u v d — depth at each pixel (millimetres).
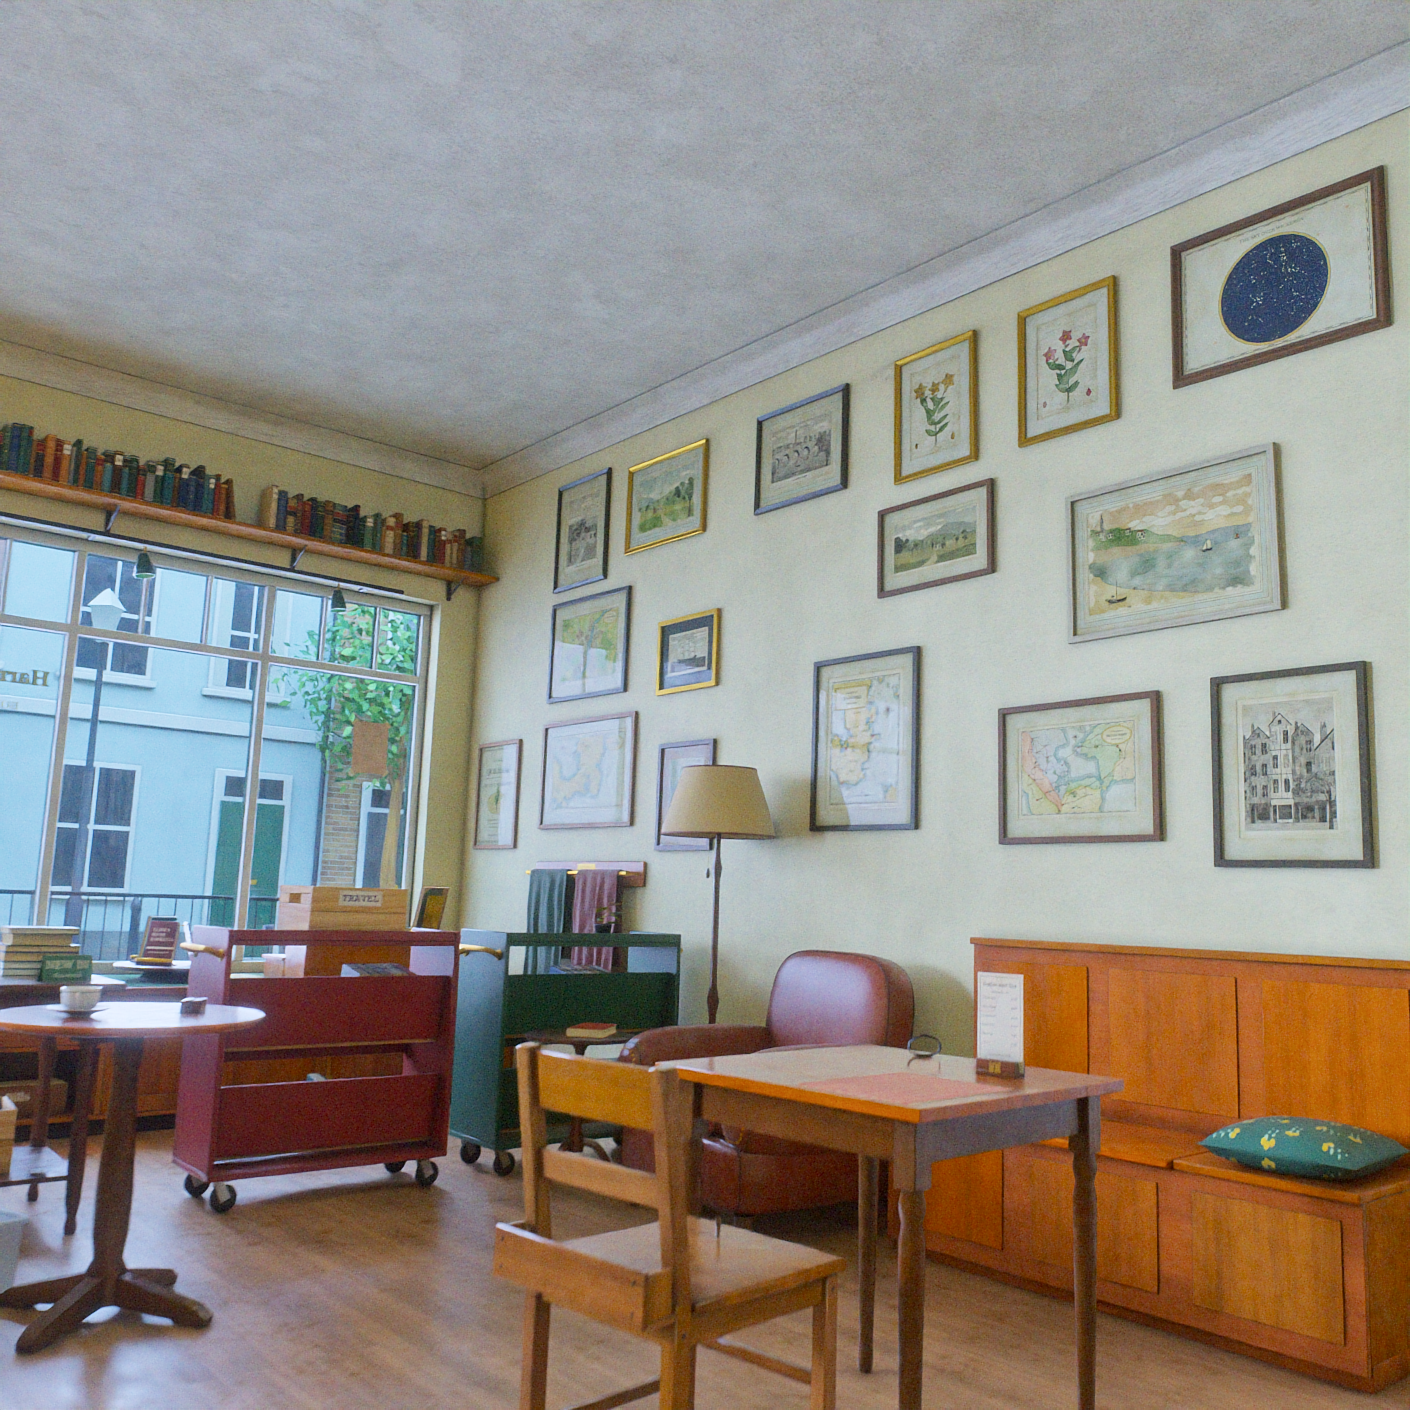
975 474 4718
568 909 6283
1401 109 3649
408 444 7074
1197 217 4131
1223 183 4063
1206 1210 3210
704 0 3484
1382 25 3479
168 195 4568
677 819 5064
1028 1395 2829
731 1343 2357
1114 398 4267
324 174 4403
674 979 5439
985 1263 3701
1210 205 4099
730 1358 3002
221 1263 3603
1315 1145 3057
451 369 6032
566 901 6324
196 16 3610
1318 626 3658
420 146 4219
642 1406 2699
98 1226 3131
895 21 3541
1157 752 3981
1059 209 4443
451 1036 4717
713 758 5657
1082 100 3859
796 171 4294
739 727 5568
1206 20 3489
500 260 4970
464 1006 5086
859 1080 2492
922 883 4667
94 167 4400
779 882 5250
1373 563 3560
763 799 5159
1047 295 4564
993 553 4598
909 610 4886
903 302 5081
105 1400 2622
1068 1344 3172
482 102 3971
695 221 4635
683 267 4979
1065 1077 2644
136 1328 3052
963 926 4499
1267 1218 3091
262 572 6778
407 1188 4593
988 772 4500
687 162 4262
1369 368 3636
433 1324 3164
